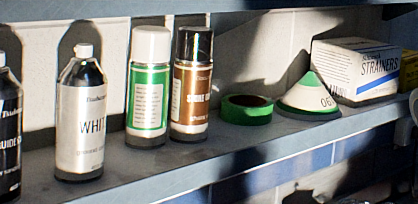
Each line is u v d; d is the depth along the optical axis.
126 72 1.057
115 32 1.020
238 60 1.267
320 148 1.564
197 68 1.009
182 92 1.014
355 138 1.691
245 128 1.137
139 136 0.978
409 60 1.518
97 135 0.841
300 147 1.122
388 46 1.435
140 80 0.964
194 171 0.918
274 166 1.426
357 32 1.604
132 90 0.972
